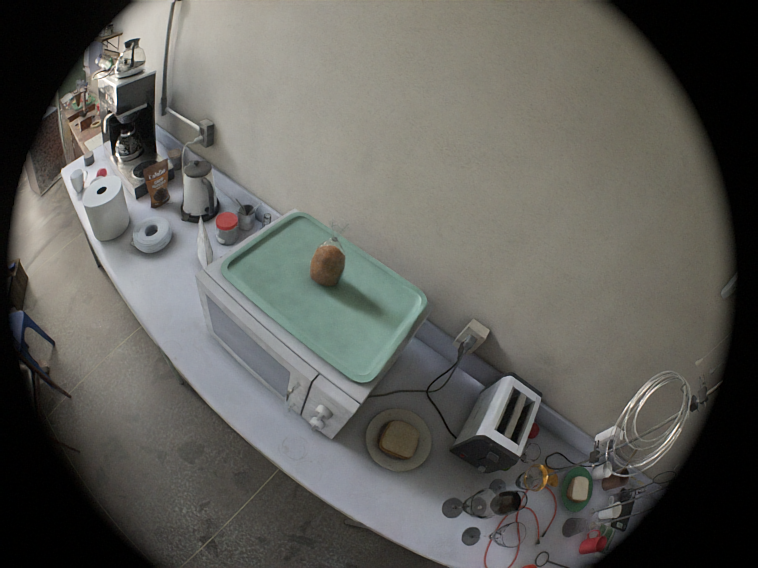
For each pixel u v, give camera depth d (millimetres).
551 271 789
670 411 703
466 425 985
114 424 1305
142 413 1430
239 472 1438
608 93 467
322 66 810
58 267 1700
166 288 1033
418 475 882
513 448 810
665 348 650
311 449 860
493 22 518
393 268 1105
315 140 982
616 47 387
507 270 868
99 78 899
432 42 623
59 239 1835
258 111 1035
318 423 807
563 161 624
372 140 877
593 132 542
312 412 818
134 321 1751
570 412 992
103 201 935
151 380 1575
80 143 1508
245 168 1245
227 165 1303
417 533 751
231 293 770
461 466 928
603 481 937
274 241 905
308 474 808
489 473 927
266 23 793
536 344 938
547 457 987
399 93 752
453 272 978
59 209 1997
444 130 750
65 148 2385
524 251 808
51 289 1575
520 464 966
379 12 630
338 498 782
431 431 989
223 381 909
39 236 1749
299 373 705
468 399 1097
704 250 465
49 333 1393
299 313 787
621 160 532
